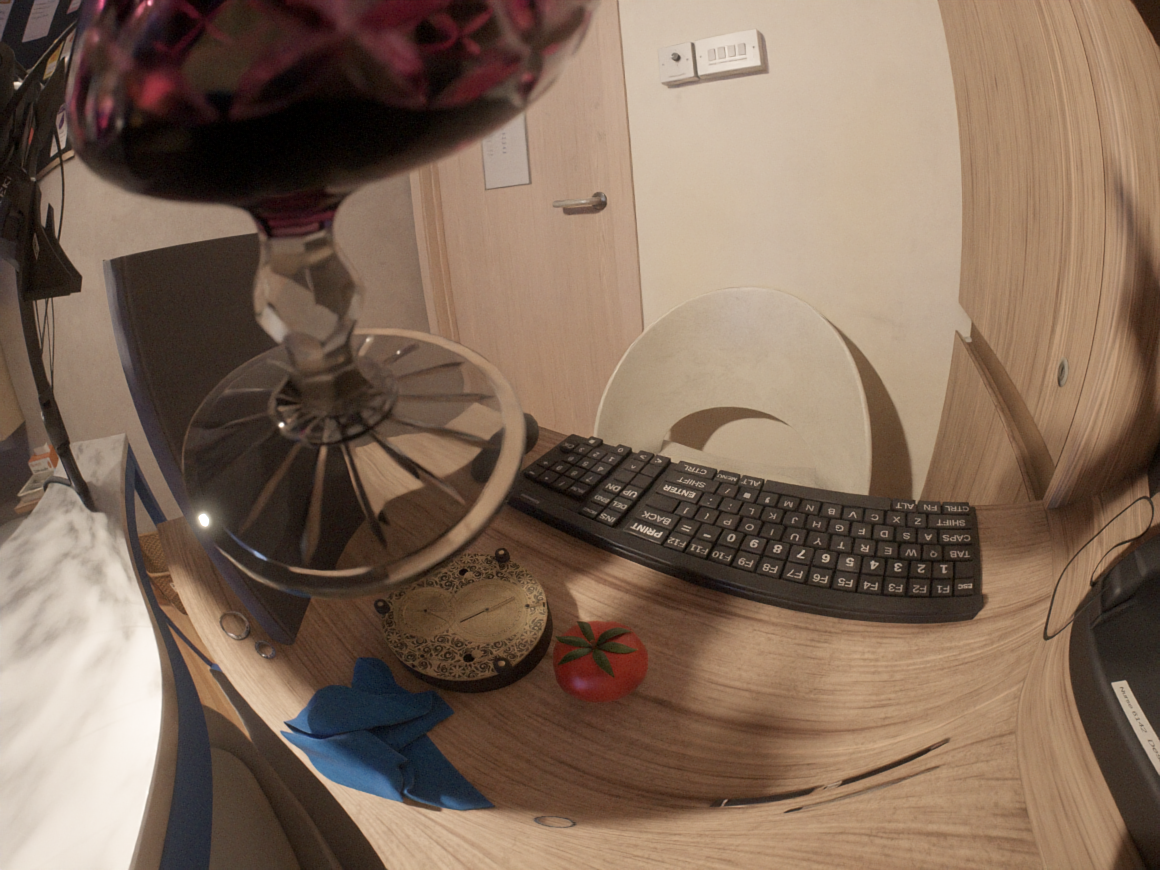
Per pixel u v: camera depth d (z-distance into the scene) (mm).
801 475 770
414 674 162
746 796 54
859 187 778
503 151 1379
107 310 583
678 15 917
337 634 181
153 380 131
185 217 857
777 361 836
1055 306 272
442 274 1636
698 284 1008
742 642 196
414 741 101
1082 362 200
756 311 871
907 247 742
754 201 904
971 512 234
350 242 1373
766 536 277
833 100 775
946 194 683
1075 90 194
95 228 539
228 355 212
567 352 1373
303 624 178
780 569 240
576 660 165
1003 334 424
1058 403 234
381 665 163
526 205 1366
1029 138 324
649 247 1063
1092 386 174
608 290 1245
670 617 227
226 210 980
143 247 725
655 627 219
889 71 702
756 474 790
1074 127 211
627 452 421
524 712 149
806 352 782
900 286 760
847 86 754
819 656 168
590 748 121
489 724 135
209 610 126
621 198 1070
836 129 783
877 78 718
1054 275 278
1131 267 146
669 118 978
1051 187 280
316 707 84
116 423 533
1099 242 184
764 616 214
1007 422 385
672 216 1016
